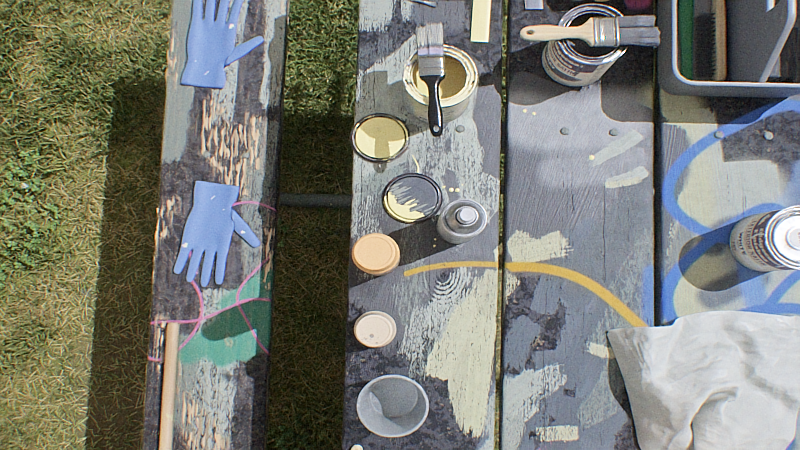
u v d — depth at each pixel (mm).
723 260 1224
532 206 1233
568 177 1238
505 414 1201
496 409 1934
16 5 2041
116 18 2036
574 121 1247
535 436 1197
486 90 1253
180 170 1553
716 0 1240
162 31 2037
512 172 1239
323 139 1996
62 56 2018
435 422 1199
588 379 1205
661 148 1245
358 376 1206
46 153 1993
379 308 1217
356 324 1183
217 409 1505
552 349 1210
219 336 1519
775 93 1208
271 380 1902
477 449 1195
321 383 1933
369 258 1026
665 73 1197
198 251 1532
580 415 1200
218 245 1533
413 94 1129
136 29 2004
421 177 1231
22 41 2044
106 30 2047
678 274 1222
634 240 1228
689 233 1229
